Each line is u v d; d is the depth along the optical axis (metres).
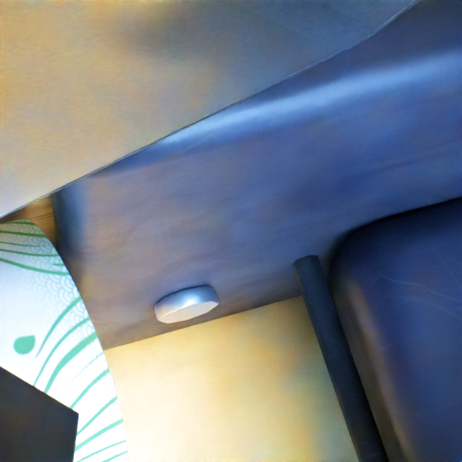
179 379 0.345
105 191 0.211
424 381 0.270
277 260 0.291
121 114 0.142
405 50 0.209
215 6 0.123
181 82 0.138
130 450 0.338
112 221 0.227
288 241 0.277
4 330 0.230
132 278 0.267
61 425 0.107
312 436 0.344
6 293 0.233
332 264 0.311
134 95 0.138
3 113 0.132
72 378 0.232
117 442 0.241
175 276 0.276
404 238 0.278
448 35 0.211
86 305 0.280
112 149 0.151
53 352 0.231
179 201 0.228
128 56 0.128
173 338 0.348
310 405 0.346
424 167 0.255
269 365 0.348
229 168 0.219
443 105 0.222
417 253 0.276
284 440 0.343
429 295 0.274
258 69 0.141
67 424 0.108
